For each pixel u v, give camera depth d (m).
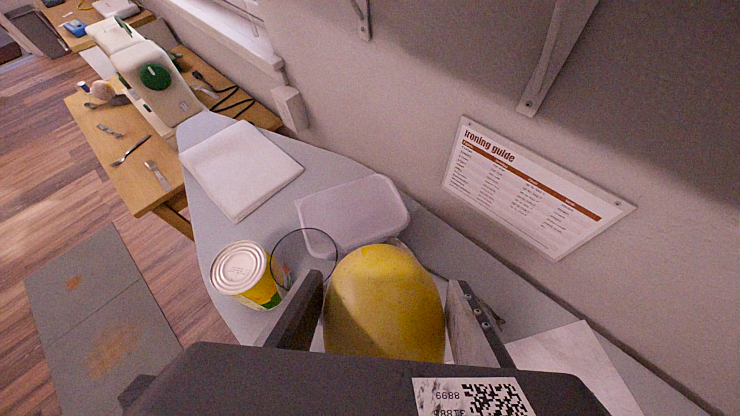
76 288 1.412
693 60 0.201
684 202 0.263
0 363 1.239
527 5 0.253
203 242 0.494
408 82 0.423
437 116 0.426
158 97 0.737
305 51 0.573
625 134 0.263
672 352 0.390
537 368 0.366
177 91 0.762
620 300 0.399
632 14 0.209
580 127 0.289
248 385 0.055
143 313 1.329
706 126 0.218
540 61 0.245
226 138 0.606
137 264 1.475
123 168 0.840
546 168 0.343
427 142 0.483
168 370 0.060
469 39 0.313
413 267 0.125
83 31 1.064
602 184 0.311
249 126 0.631
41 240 1.584
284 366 0.060
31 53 2.789
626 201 0.301
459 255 0.457
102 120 0.971
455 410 0.052
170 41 1.246
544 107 0.302
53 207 1.710
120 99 0.996
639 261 0.338
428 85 0.399
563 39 0.246
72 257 1.510
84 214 1.669
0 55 2.822
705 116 0.215
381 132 0.567
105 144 0.903
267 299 0.392
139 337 1.271
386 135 0.561
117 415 1.112
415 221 0.495
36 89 2.440
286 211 0.520
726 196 0.237
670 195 0.268
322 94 0.640
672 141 0.241
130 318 1.319
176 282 1.411
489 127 0.371
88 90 1.051
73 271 1.464
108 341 1.267
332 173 0.564
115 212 1.665
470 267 0.445
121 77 0.692
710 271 0.285
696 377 0.387
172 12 1.070
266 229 0.502
